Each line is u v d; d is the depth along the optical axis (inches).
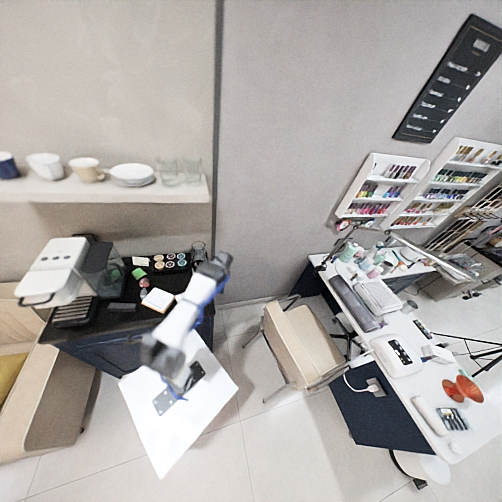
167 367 15.41
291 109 28.99
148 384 27.36
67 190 22.92
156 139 27.38
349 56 26.00
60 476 40.04
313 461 47.80
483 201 61.79
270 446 48.48
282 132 31.16
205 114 26.67
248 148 31.66
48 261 26.89
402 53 27.32
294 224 48.79
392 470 48.96
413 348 39.36
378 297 48.65
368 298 48.60
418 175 44.97
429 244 76.13
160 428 24.34
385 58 27.24
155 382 27.66
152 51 21.14
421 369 37.59
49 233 33.70
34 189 22.01
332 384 56.52
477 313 94.90
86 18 18.50
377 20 24.02
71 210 31.72
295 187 40.13
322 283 77.39
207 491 41.75
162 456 22.68
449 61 29.25
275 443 49.03
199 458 45.04
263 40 22.73
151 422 24.60
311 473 46.25
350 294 48.03
